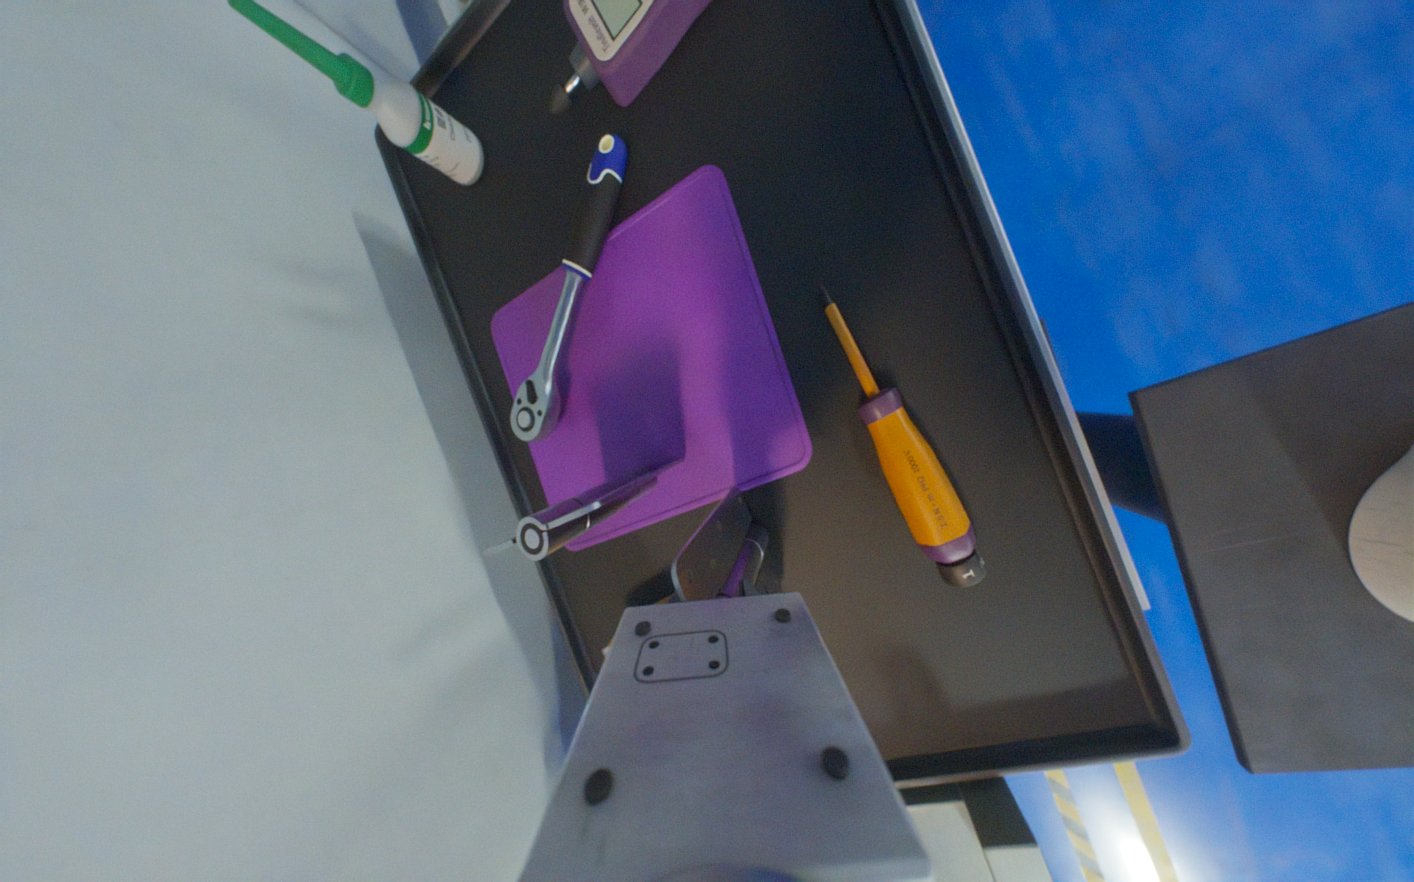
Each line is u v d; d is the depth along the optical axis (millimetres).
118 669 197
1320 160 783
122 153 264
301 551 276
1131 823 1020
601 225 286
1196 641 934
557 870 61
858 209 248
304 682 255
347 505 311
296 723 245
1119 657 232
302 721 248
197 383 258
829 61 244
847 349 248
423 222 368
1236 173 822
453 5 763
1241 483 294
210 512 243
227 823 210
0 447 189
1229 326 853
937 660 265
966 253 233
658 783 74
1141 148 865
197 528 236
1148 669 222
